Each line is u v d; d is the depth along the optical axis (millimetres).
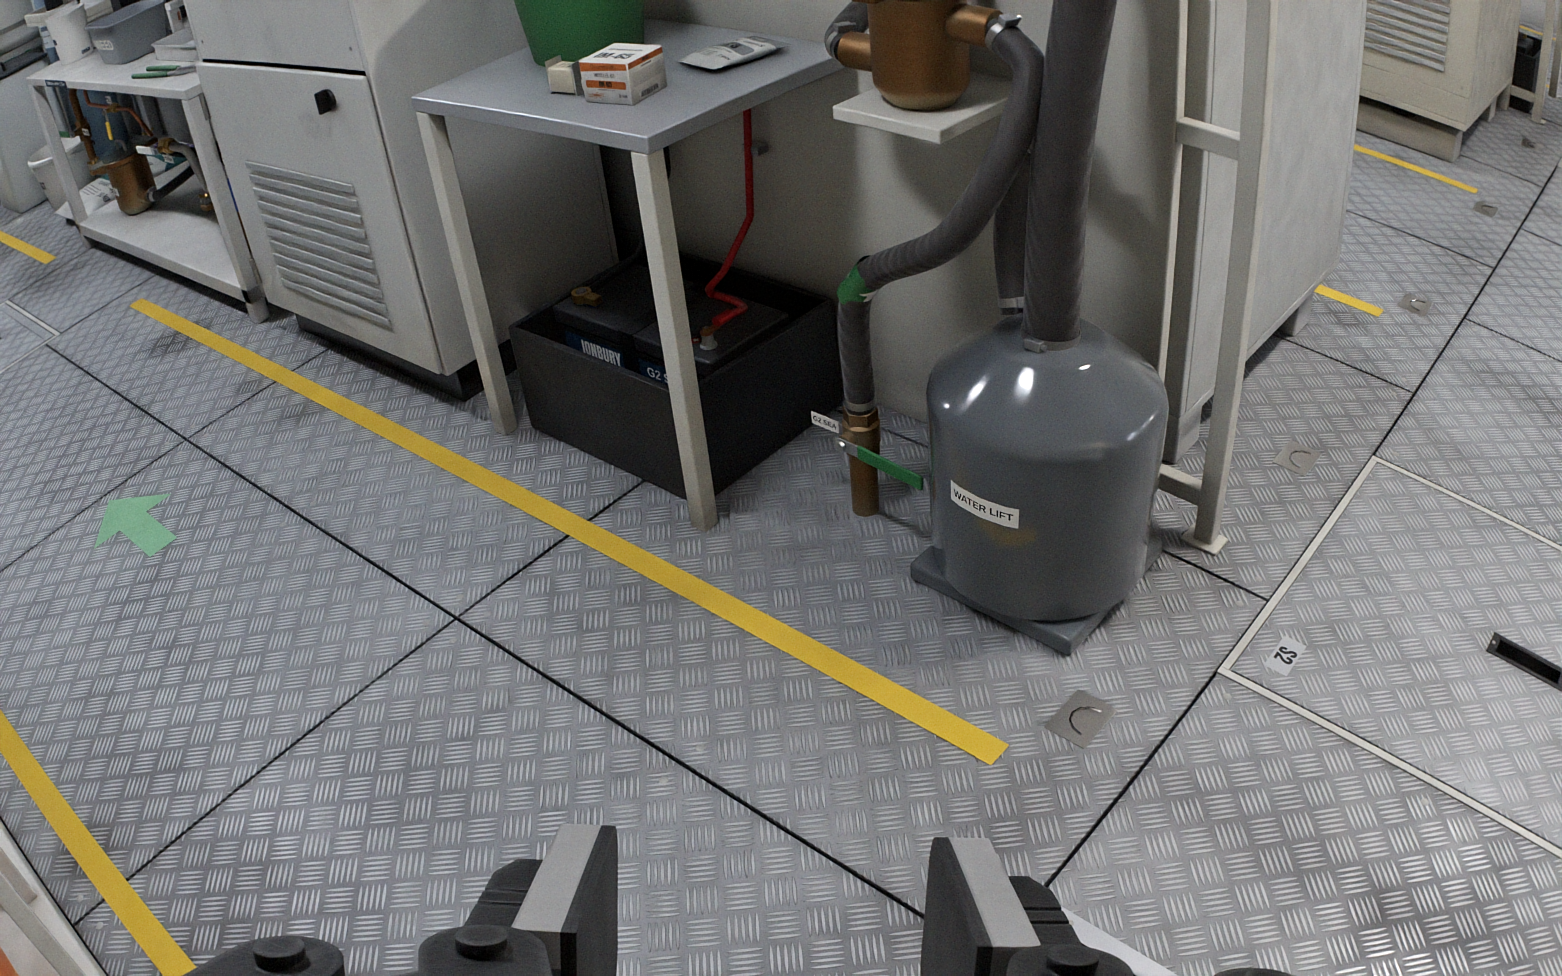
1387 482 1809
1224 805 1431
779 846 1466
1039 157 1295
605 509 1938
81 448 2312
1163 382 1643
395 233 1909
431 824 1541
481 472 2037
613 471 1997
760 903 1415
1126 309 1585
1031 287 1410
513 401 2179
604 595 1795
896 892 1405
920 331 1878
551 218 2113
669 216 1508
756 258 2021
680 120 1438
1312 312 2173
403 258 1941
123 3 2657
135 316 2719
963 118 1370
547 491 1981
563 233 2151
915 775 1516
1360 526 1743
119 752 1690
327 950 114
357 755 1634
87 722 1742
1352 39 1681
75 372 2567
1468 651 1550
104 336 2674
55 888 1526
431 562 1892
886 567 1773
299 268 2218
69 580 1999
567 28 1597
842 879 1425
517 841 1510
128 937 1461
